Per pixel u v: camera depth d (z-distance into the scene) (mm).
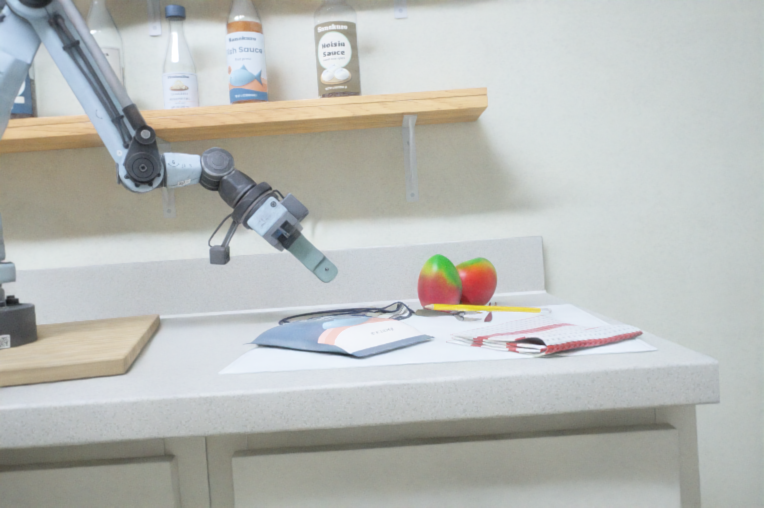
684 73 1196
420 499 609
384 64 1199
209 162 932
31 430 583
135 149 877
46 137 1070
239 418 582
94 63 883
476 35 1196
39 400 596
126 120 896
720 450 1221
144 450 629
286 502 610
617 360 601
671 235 1207
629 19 1193
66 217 1213
